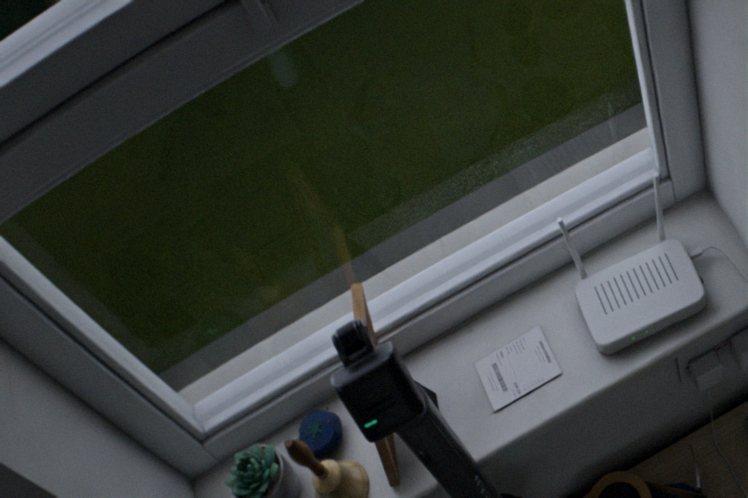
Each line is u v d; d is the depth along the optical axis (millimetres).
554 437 1366
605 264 1337
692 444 1547
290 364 1271
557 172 1412
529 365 1282
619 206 1309
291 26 831
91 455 1015
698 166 1321
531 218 1319
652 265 1291
